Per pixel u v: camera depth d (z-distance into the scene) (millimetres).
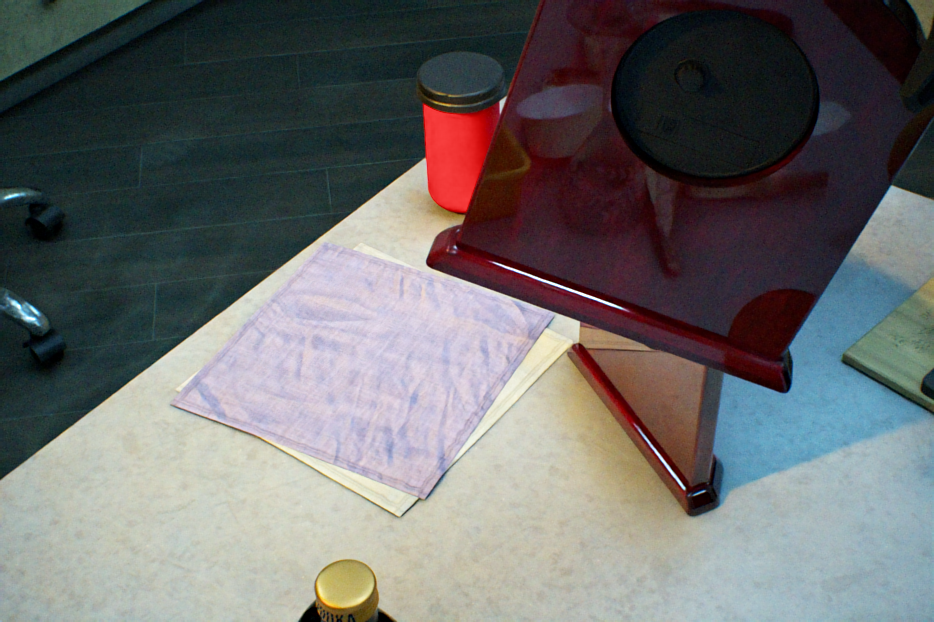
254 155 2599
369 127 2665
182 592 830
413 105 2723
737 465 899
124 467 910
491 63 1056
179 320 2234
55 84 2817
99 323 2233
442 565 841
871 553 840
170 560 849
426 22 2982
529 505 876
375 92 2764
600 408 943
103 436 933
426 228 1105
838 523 859
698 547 847
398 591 826
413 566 841
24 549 858
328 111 2713
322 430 928
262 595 826
